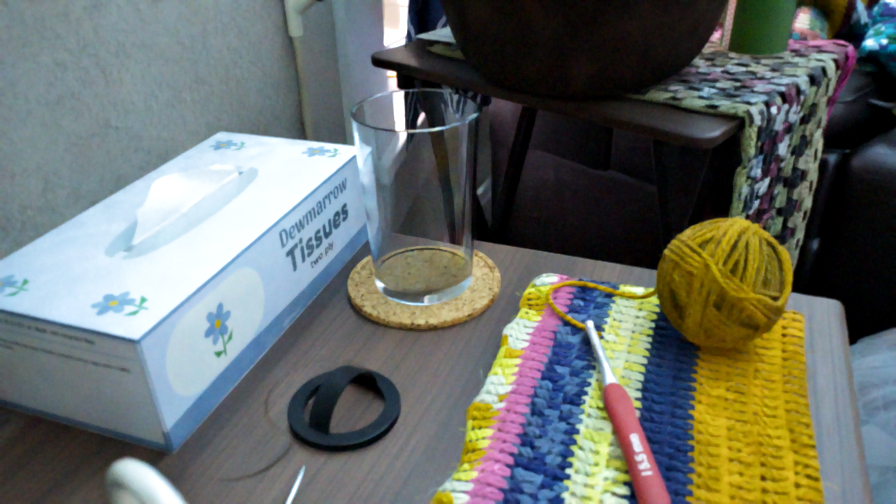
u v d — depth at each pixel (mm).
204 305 349
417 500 315
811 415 352
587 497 311
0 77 543
